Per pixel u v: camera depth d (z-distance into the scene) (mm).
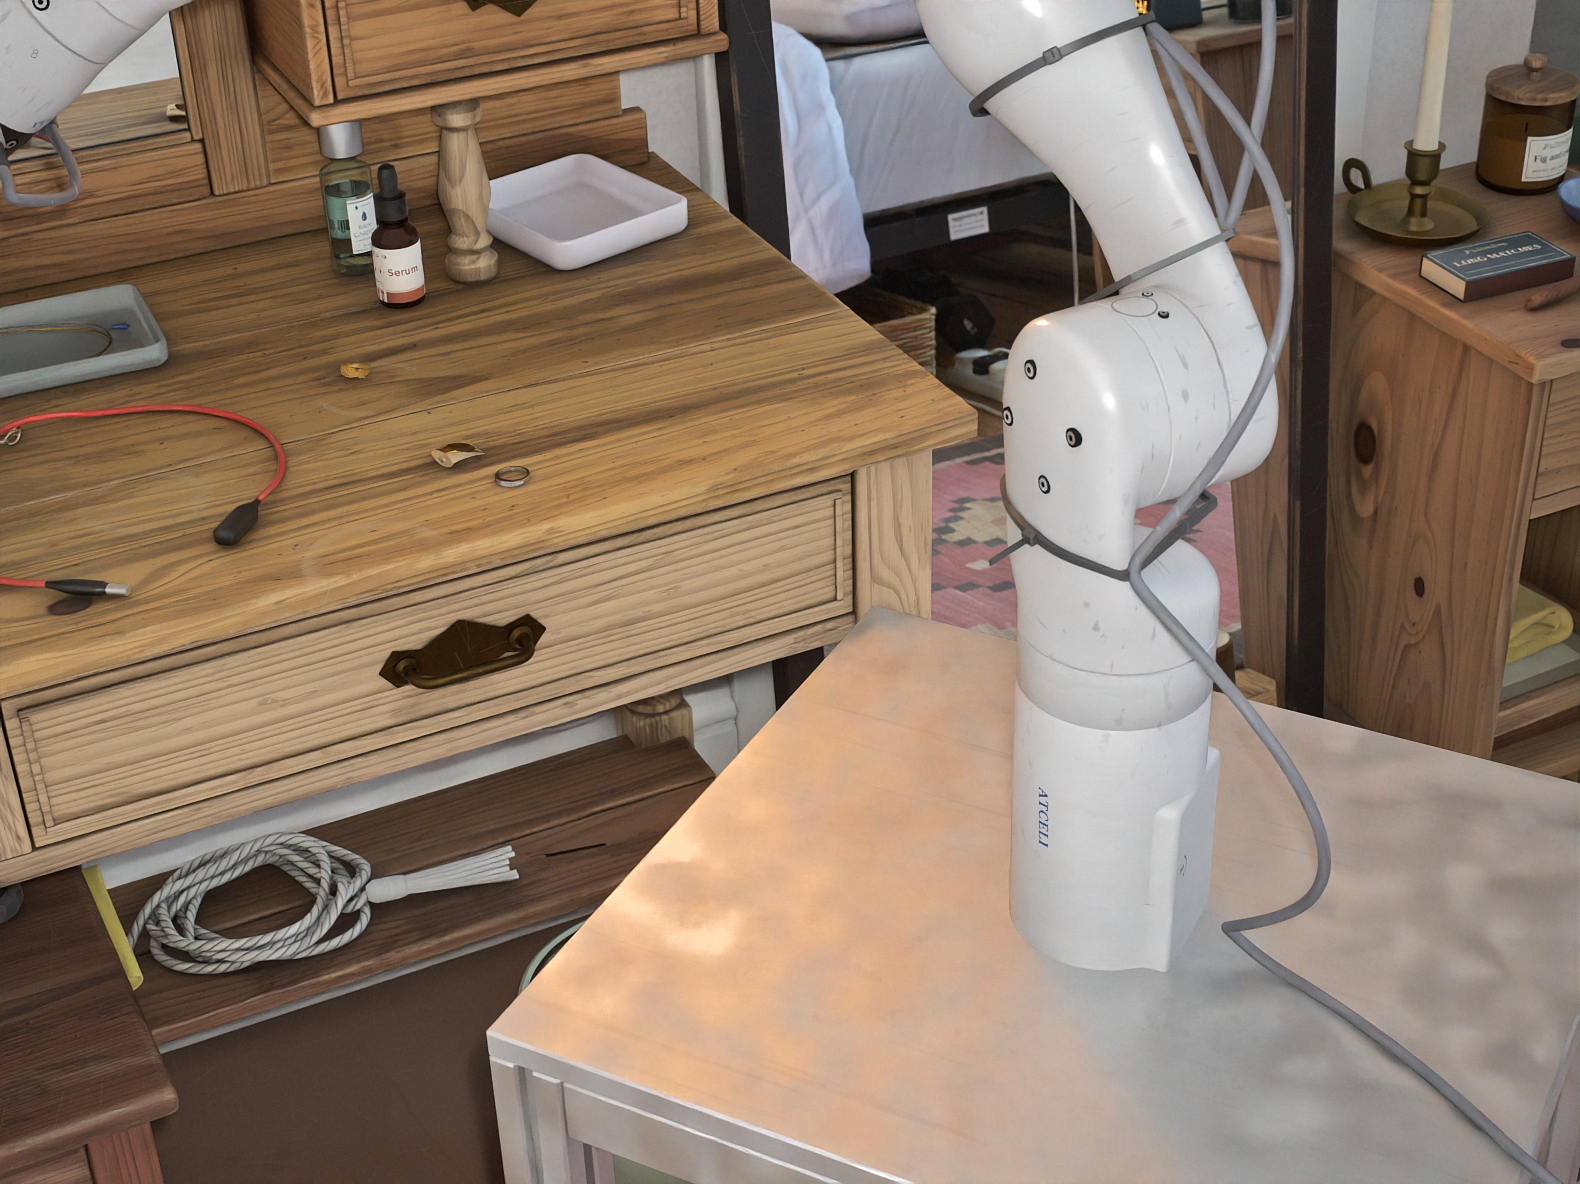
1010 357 1031
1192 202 1017
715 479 1404
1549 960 1144
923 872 1215
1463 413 2003
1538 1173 1024
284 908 1882
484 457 1435
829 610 1525
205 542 1357
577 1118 1125
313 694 1379
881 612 1427
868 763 1296
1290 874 1205
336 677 1381
